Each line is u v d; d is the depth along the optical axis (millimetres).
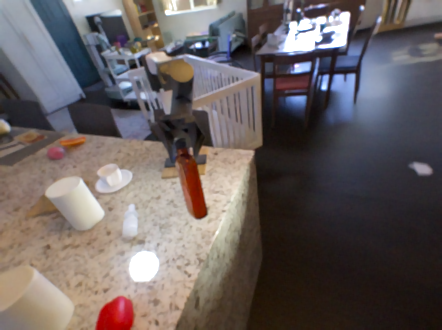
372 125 2737
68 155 1345
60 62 4675
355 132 2684
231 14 6043
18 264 815
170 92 897
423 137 2442
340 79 3877
